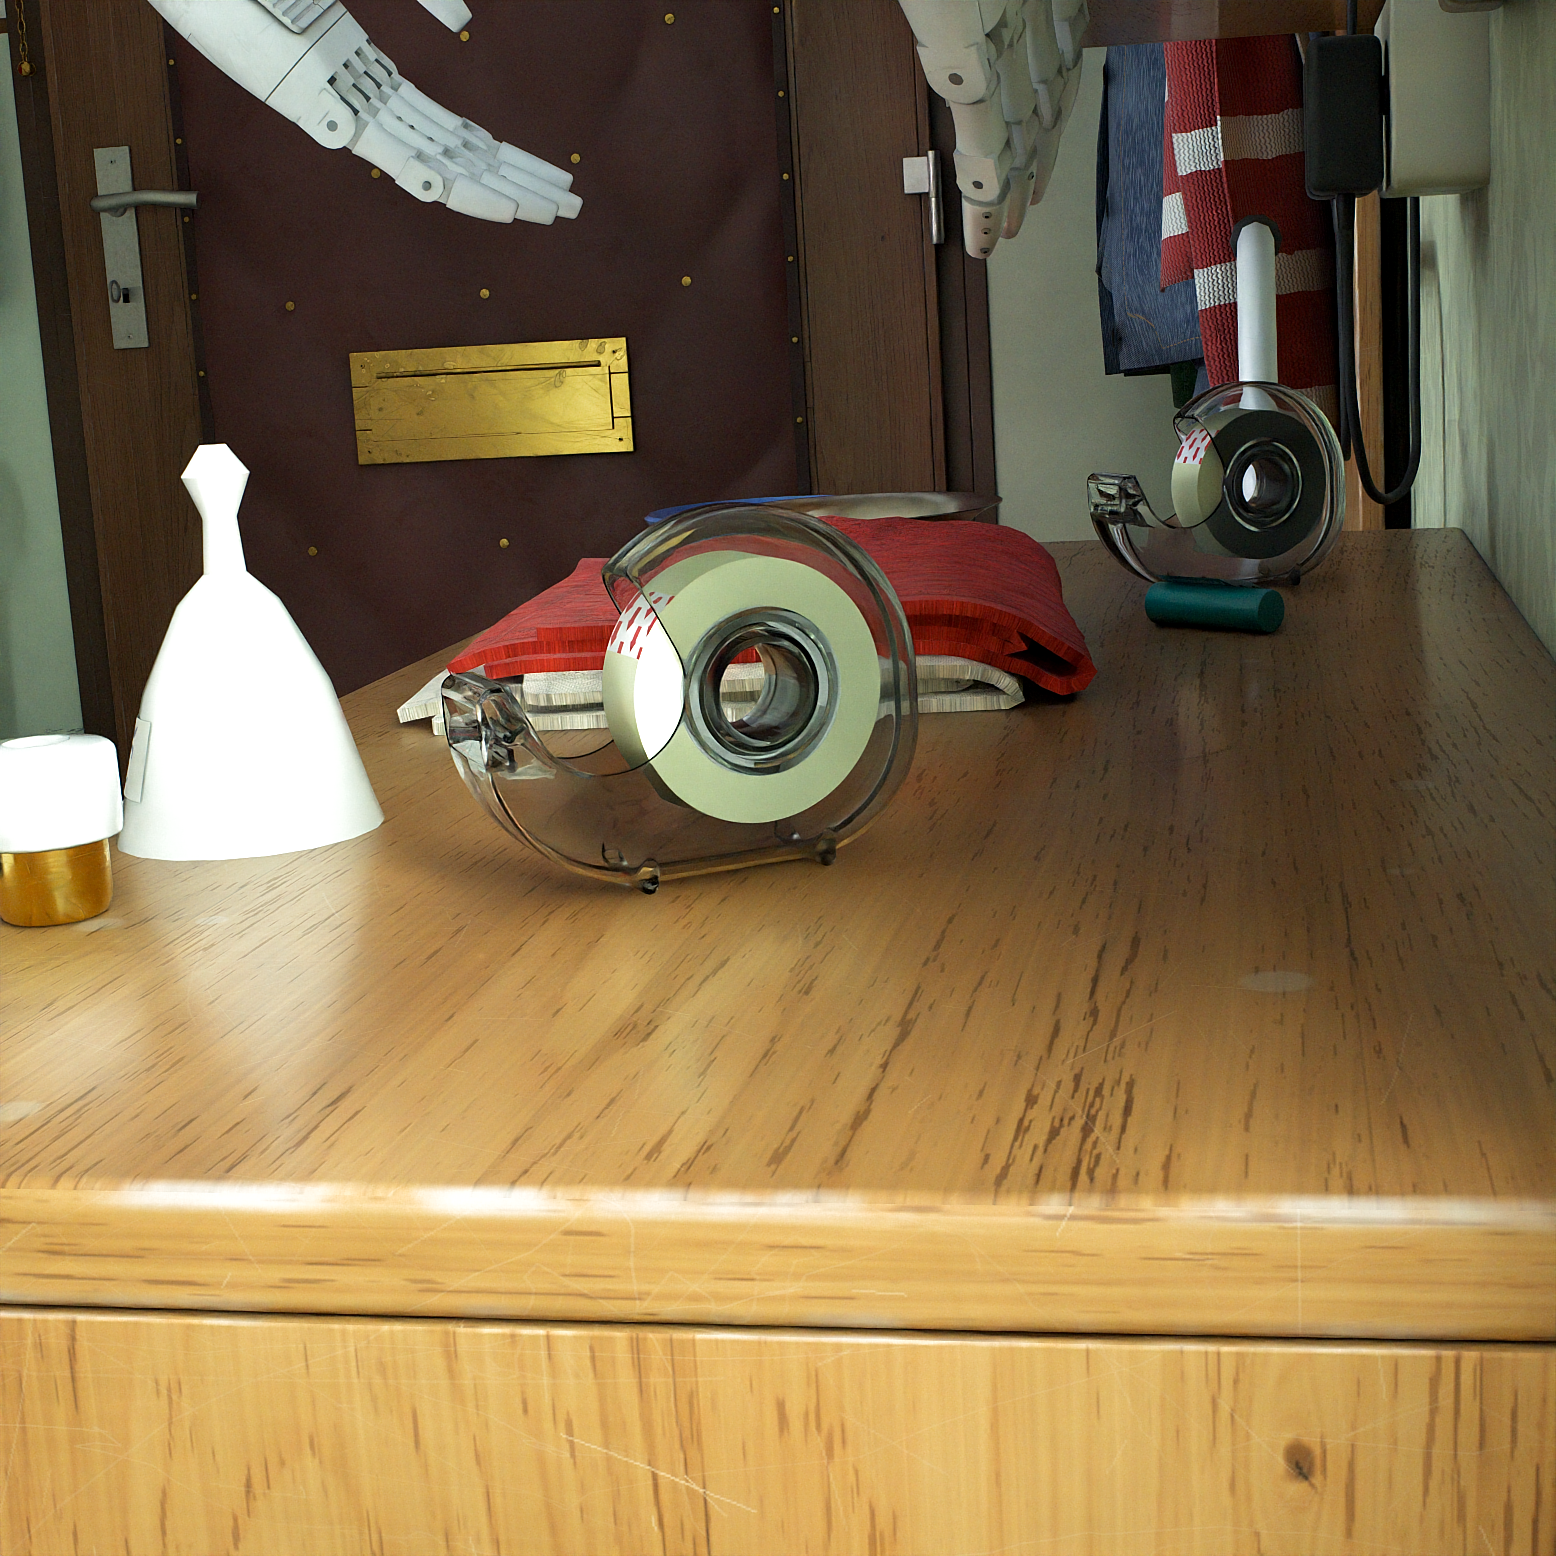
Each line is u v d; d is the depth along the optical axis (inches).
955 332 97.89
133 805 22.62
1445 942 17.15
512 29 97.59
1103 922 18.22
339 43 34.56
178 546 105.23
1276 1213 12.62
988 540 33.49
